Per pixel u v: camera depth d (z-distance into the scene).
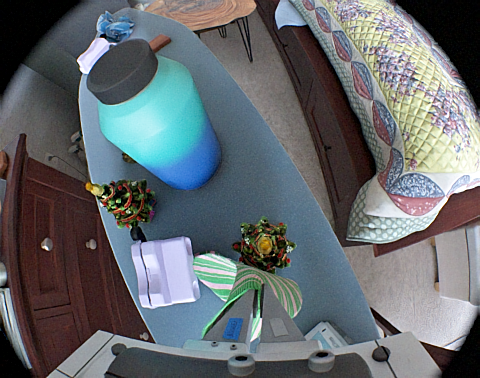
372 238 0.553
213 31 1.430
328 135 0.910
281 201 0.381
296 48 0.911
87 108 0.473
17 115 0.673
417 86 0.384
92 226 0.737
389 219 0.520
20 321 0.288
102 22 0.478
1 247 0.317
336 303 0.343
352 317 0.335
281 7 0.881
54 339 0.407
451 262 0.787
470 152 0.335
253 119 0.411
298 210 0.376
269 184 0.388
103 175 0.429
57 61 0.616
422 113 0.389
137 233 0.306
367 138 0.667
